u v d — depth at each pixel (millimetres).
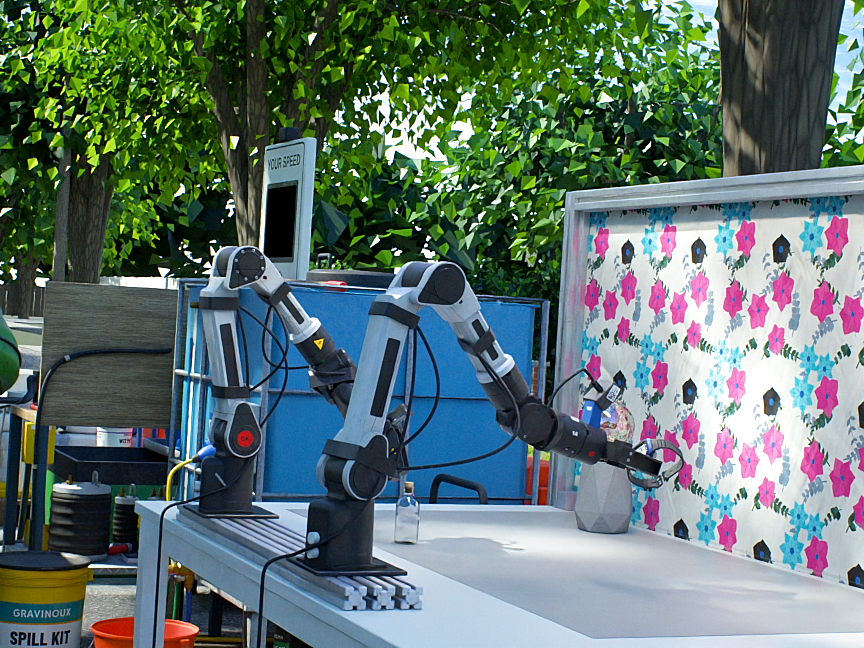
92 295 5717
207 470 2743
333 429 4878
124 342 5766
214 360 2749
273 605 2367
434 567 2519
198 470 5343
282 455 4819
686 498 3042
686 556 2811
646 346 3201
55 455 7822
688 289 3073
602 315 3366
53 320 5666
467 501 5058
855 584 2585
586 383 3412
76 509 5839
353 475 2217
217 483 2745
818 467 2686
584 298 3435
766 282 2846
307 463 4850
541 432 2387
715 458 2962
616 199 3276
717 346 2975
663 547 2908
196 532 2744
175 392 5669
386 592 2137
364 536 2243
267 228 7248
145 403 5802
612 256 3341
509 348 5098
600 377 3360
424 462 4998
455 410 5033
